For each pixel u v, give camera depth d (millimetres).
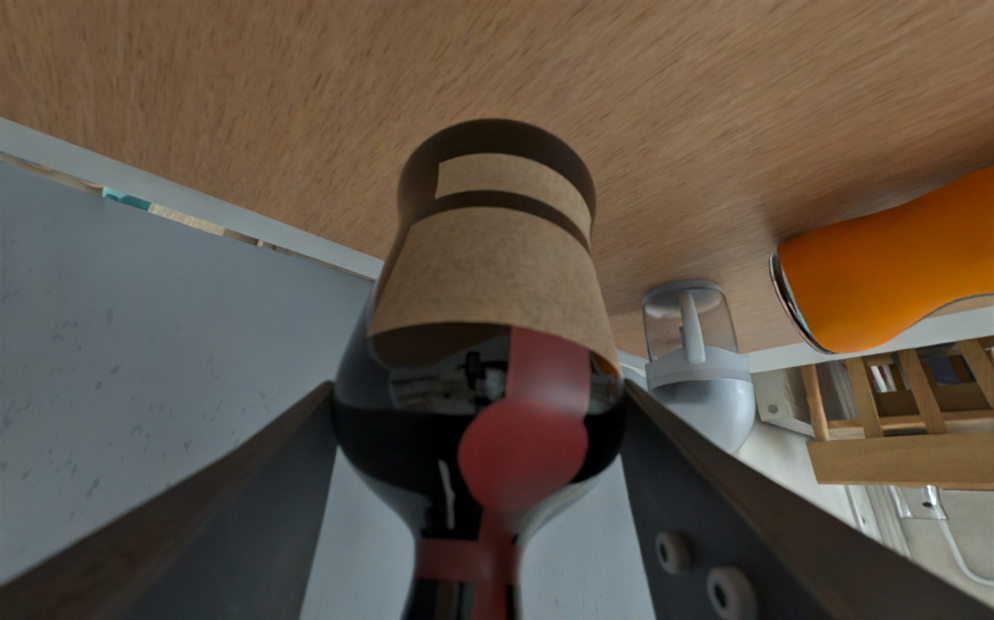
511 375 62
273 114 176
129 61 155
